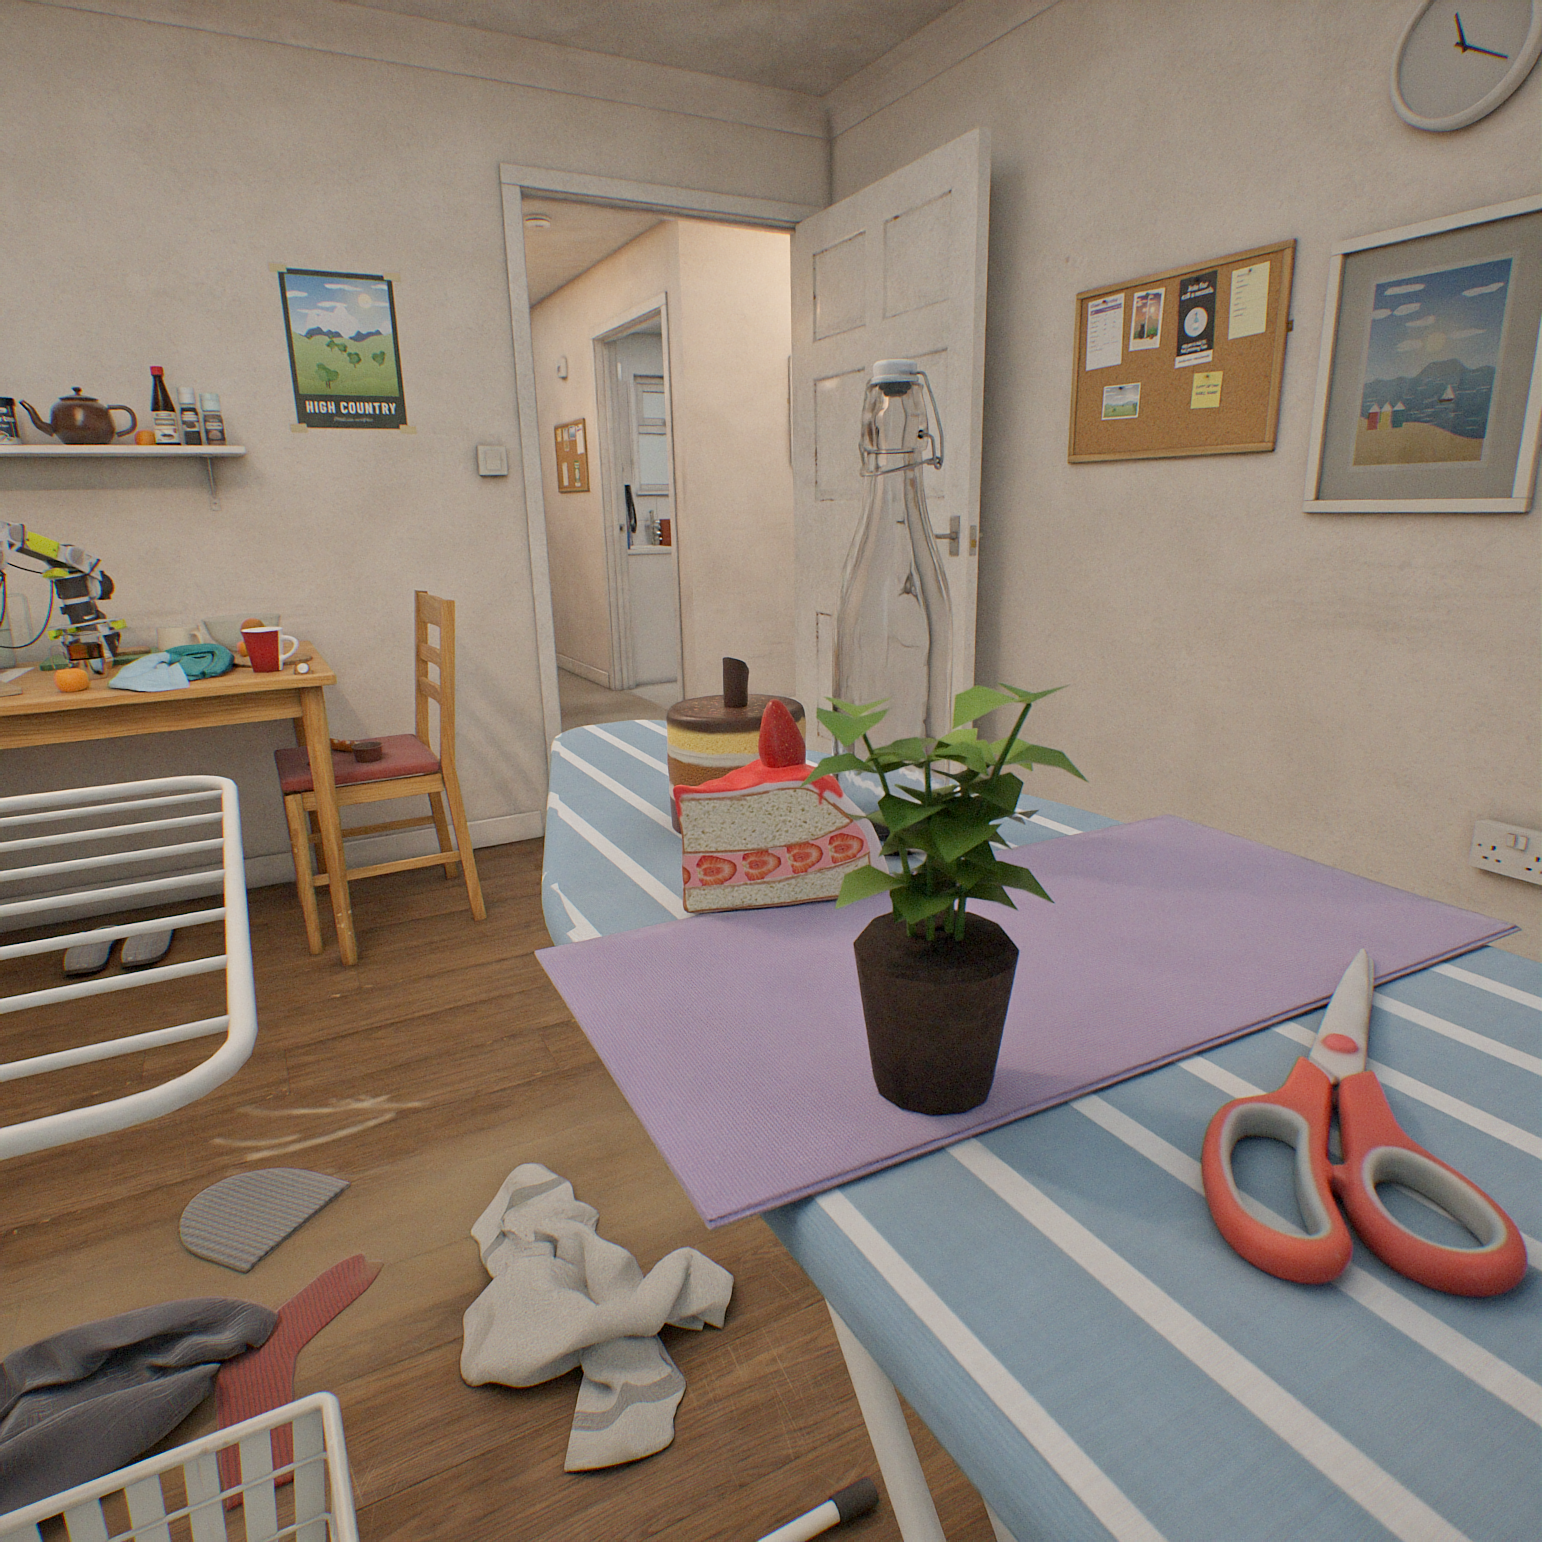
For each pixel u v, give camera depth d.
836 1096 0.327
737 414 4.794
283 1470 0.949
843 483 3.317
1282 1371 0.223
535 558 3.178
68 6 2.349
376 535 2.948
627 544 6.047
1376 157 1.859
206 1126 1.822
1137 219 2.342
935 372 2.799
